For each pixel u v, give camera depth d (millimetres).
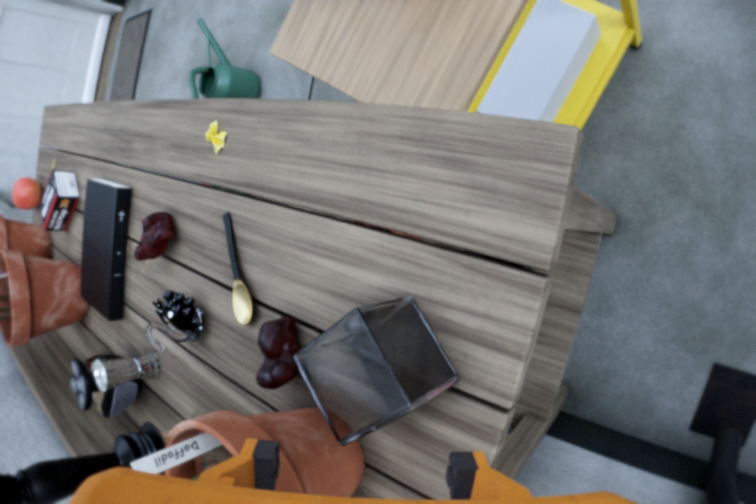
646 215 970
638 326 989
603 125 1016
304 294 441
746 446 820
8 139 2157
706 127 871
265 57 1681
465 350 347
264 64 1685
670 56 902
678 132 911
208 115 524
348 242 408
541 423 860
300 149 436
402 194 373
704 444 885
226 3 1831
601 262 1039
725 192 857
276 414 383
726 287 864
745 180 826
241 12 1768
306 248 437
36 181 941
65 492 374
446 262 354
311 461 340
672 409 937
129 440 455
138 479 133
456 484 179
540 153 307
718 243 873
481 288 338
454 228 348
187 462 375
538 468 827
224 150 506
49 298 692
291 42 683
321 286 428
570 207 471
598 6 863
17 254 667
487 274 335
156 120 599
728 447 731
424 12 547
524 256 318
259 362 484
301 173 437
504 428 332
